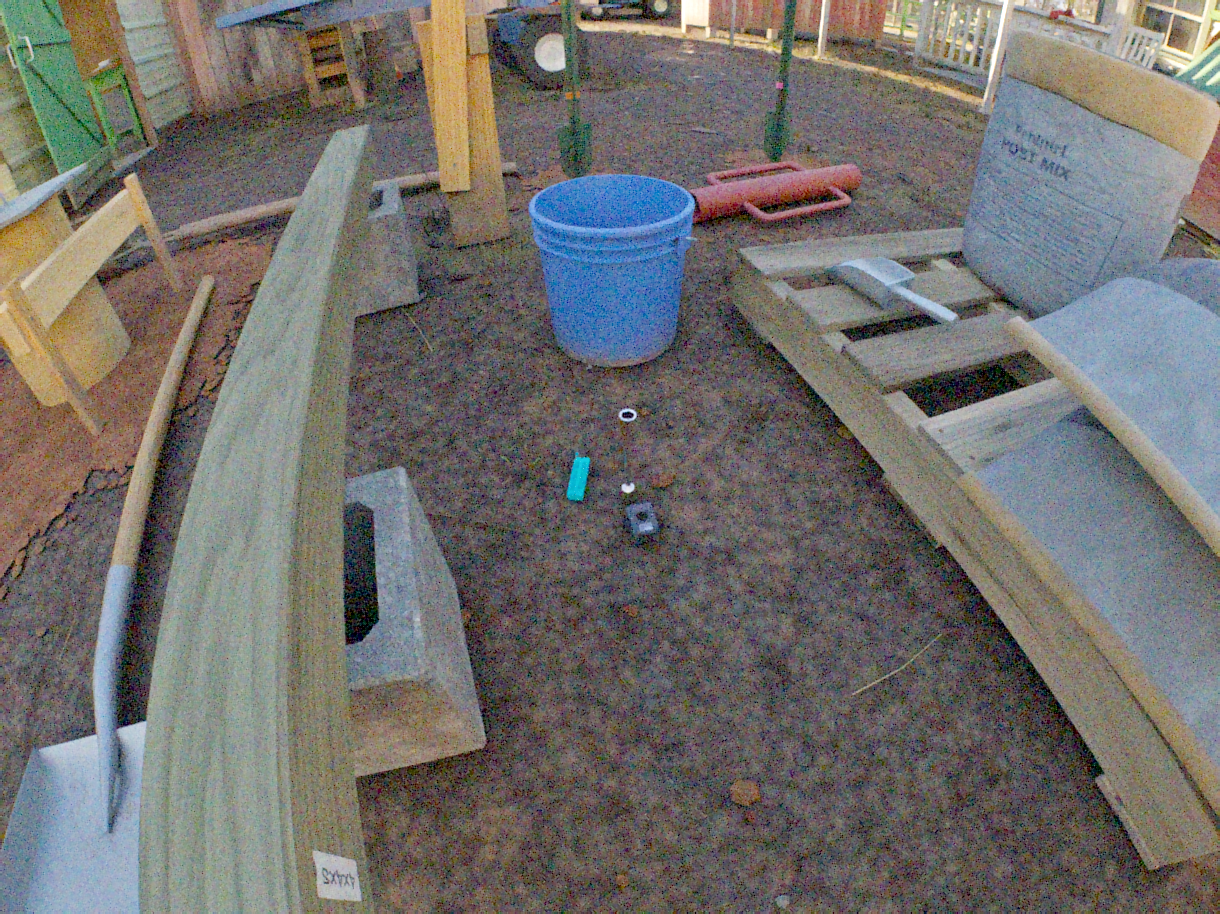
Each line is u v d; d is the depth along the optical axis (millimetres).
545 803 433
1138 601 367
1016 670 484
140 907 145
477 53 911
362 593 512
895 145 1914
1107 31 2539
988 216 754
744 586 587
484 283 1069
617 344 827
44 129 1735
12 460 753
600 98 2458
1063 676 427
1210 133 426
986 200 749
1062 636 427
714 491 684
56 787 376
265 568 278
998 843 367
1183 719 301
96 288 890
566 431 766
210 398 849
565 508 671
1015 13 3233
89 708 456
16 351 623
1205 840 251
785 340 827
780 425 763
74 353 849
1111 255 588
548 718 489
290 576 280
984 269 795
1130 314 372
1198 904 263
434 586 452
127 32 2718
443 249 1212
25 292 627
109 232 896
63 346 823
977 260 805
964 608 545
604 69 3257
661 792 438
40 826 333
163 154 2930
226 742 207
